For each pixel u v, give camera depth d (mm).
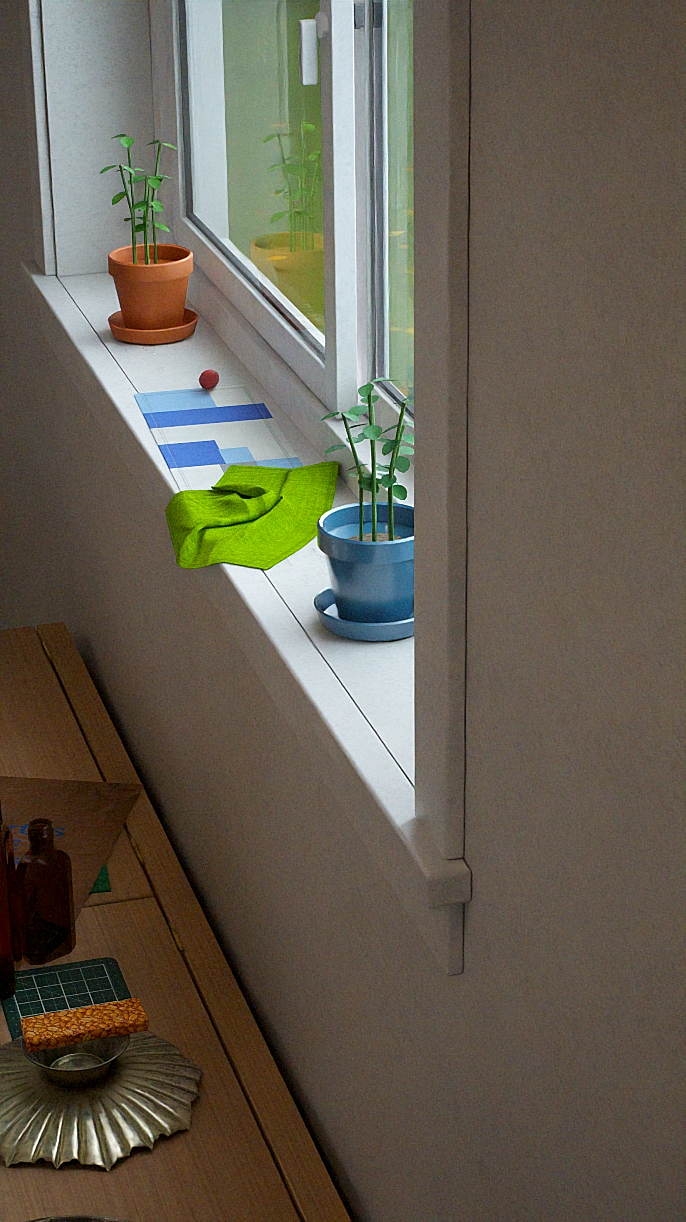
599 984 1582
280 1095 2428
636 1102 1543
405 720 2050
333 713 2064
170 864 2857
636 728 1464
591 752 1544
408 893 1945
